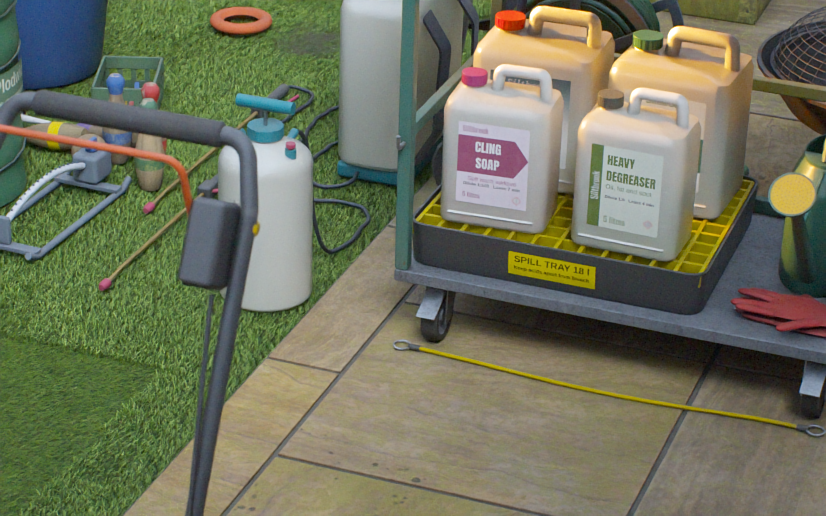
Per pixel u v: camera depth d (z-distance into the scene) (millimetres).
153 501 3529
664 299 3825
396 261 3953
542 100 3859
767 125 4987
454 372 3930
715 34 3927
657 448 3713
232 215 2444
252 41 5397
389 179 4626
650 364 3974
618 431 3758
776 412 3831
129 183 4576
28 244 4363
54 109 2532
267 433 3727
